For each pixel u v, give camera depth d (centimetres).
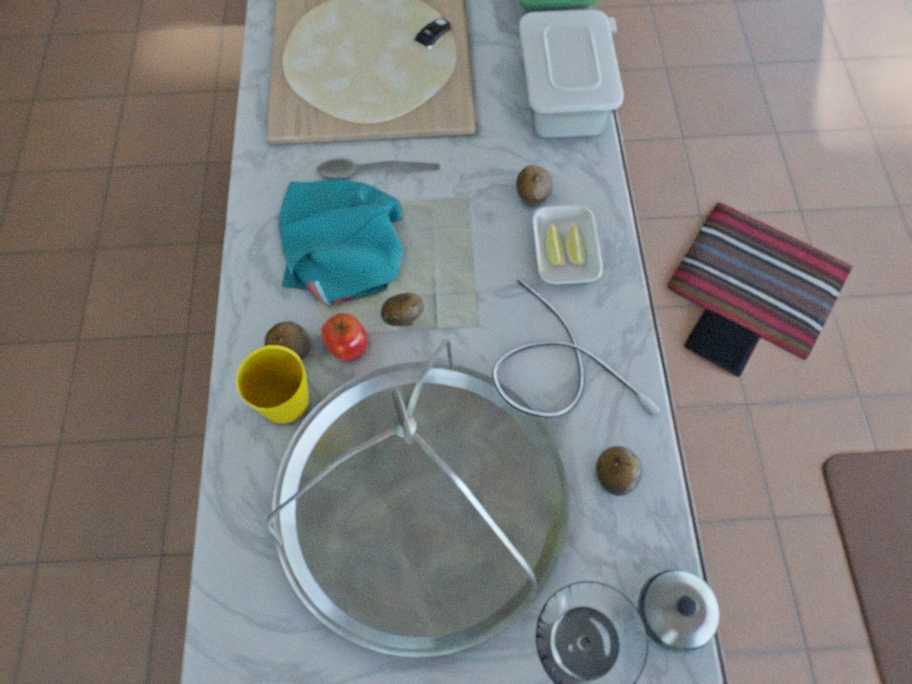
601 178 113.6
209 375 200.1
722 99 241.2
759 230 216.5
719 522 181.5
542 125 114.7
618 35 254.3
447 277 106.1
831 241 216.9
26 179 229.7
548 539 89.1
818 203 222.8
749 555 178.0
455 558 88.6
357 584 87.4
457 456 94.2
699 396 196.0
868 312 206.5
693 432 191.7
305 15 127.1
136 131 237.8
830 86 243.2
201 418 194.7
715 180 227.0
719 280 209.3
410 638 84.6
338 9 127.6
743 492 184.7
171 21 259.5
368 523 90.6
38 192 227.5
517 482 92.6
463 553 88.8
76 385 199.2
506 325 102.7
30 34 257.4
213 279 213.3
